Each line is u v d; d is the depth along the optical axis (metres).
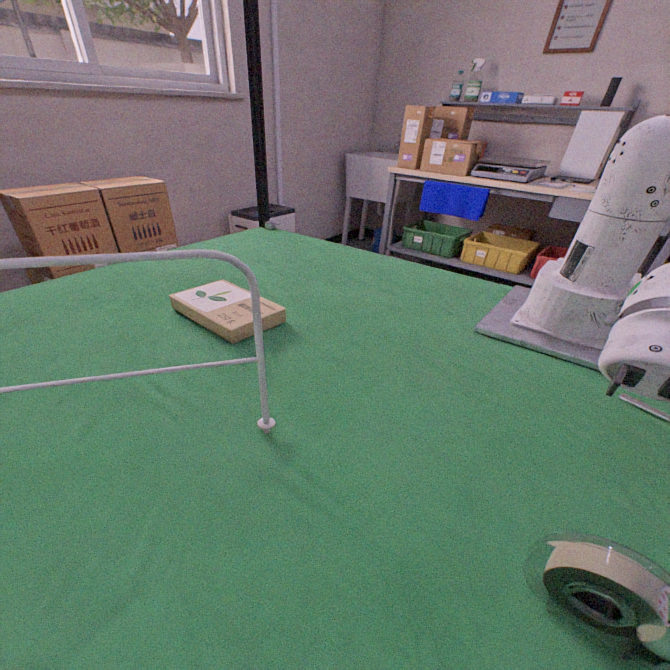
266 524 0.282
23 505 0.288
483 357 0.484
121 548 0.263
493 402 0.410
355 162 2.882
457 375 0.449
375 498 0.304
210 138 2.108
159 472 0.318
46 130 1.560
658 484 0.327
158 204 1.669
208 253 0.236
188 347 0.478
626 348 0.297
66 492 0.298
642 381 0.302
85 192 1.441
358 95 2.837
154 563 0.256
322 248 0.824
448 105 2.663
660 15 1.957
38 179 1.610
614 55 2.121
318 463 0.332
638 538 0.284
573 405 0.411
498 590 0.249
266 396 0.328
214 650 0.217
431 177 2.347
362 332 0.526
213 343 0.488
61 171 1.658
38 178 1.608
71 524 0.277
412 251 2.767
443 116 2.380
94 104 1.643
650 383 0.299
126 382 0.415
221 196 2.323
